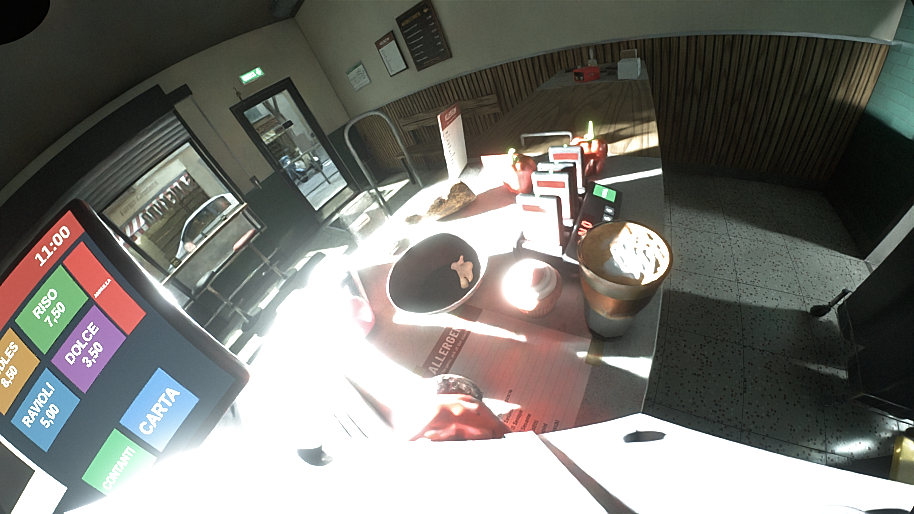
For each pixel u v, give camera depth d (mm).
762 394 589
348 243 2781
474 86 2192
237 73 2124
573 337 279
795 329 643
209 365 154
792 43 599
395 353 356
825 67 532
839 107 582
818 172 877
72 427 68
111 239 116
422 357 336
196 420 137
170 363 134
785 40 617
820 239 774
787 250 867
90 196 1193
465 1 1563
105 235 112
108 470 77
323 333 444
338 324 349
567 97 989
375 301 457
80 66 625
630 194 413
